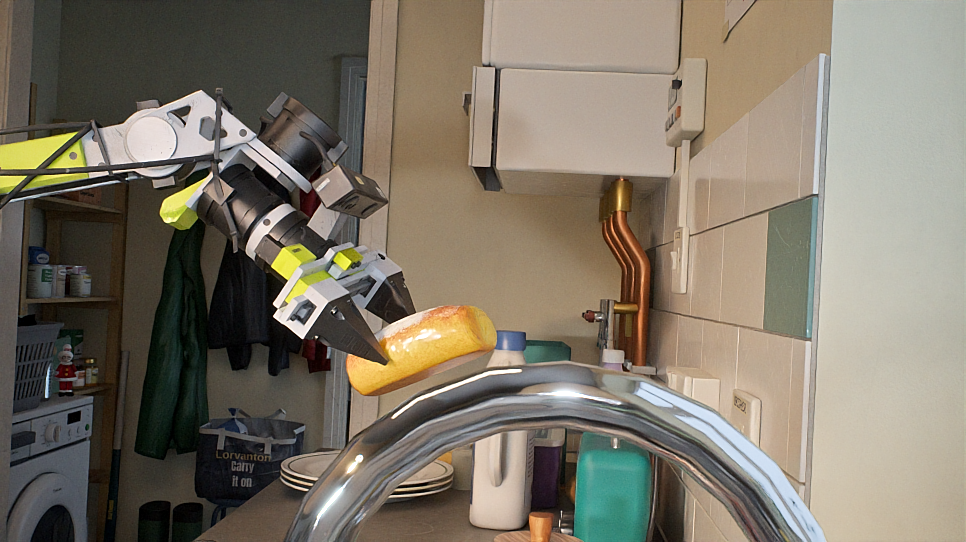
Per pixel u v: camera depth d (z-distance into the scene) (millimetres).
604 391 336
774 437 794
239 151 885
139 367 3917
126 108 3931
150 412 3677
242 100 3908
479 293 2299
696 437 333
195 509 3839
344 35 3890
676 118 1299
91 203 3622
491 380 340
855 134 714
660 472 1467
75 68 3943
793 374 745
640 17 1520
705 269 1160
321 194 830
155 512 3730
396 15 2298
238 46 3911
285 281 879
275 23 3904
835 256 714
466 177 2304
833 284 714
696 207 1247
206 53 3917
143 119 853
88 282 3631
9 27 2362
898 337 711
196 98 861
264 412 3889
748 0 1014
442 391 343
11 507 2639
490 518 1387
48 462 2812
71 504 2870
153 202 3921
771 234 837
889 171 713
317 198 3779
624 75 1521
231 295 3706
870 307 712
